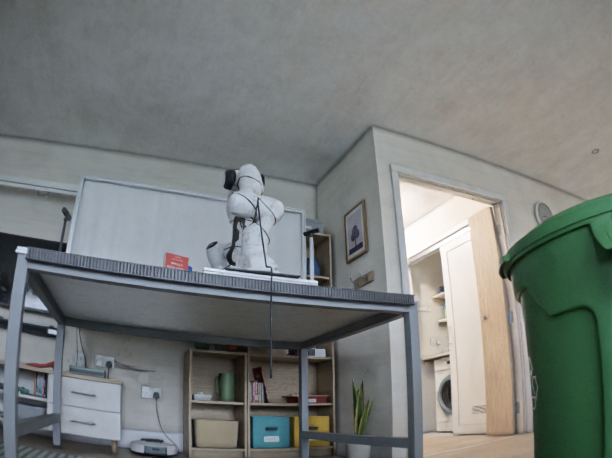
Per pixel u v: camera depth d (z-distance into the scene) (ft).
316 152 12.053
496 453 7.141
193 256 9.752
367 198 10.665
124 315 7.397
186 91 9.507
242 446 9.331
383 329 9.177
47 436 8.207
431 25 7.651
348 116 10.543
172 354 10.340
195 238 9.922
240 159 12.324
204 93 9.615
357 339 10.116
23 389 7.699
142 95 9.506
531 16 7.033
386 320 6.842
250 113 10.391
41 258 4.420
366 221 10.555
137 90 9.322
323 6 7.340
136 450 8.143
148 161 11.911
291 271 10.585
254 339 9.391
